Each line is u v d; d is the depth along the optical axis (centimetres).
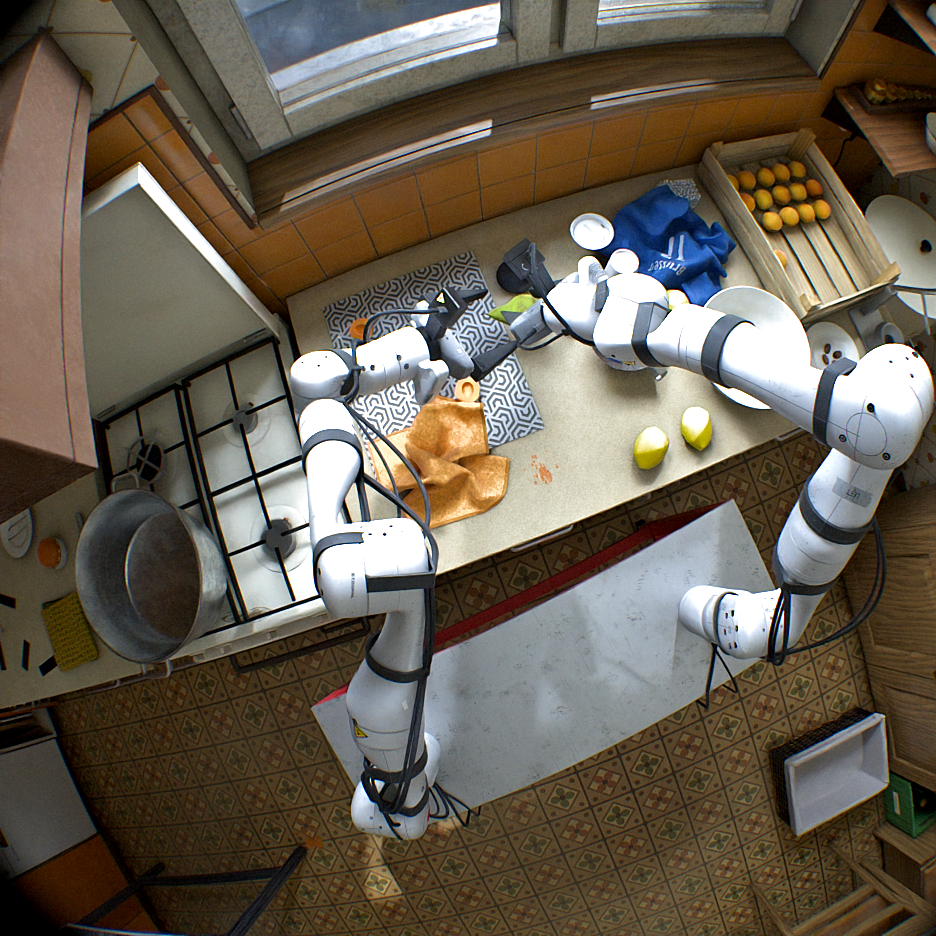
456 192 100.4
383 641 62.4
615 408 106.0
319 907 167.9
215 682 183.8
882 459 43.5
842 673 178.2
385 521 58.7
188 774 177.6
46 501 106.1
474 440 105.1
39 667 99.6
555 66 87.4
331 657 184.9
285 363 112.4
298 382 75.5
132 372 99.5
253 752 179.4
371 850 172.7
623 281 65.3
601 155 103.2
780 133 109.2
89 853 147.6
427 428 103.9
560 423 105.8
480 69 82.3
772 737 175.7
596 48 86.7
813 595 62.3
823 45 80.4
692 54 87.9
